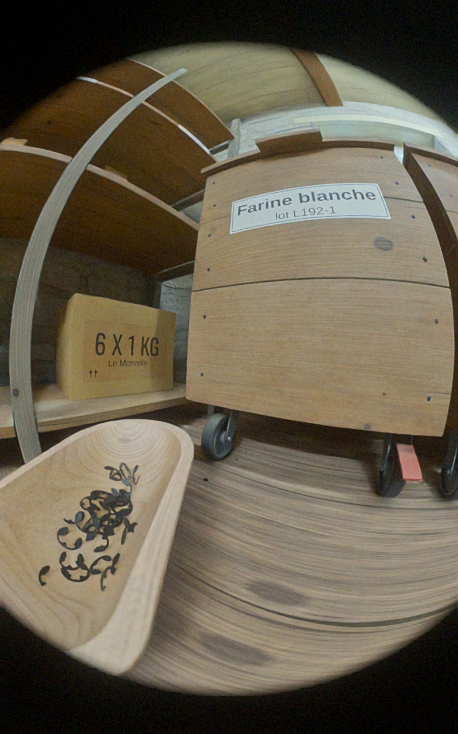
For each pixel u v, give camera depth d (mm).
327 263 245
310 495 279
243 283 315
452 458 176
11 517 72
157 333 570
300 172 241
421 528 131
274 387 295
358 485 285
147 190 669
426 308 177
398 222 177
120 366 478
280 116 727
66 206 287
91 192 273
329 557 144
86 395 403
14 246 328
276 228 278
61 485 159
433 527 119
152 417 640
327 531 189
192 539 185
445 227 141
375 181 177
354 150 174
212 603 96
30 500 107
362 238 213
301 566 139
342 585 98
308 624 61
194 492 284
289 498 273
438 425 170
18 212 210
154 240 559
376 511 204
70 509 147
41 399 342
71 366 368
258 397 308
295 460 405
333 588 98
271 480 330
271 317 293
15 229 267
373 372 223
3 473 169
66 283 548
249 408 316
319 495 275
